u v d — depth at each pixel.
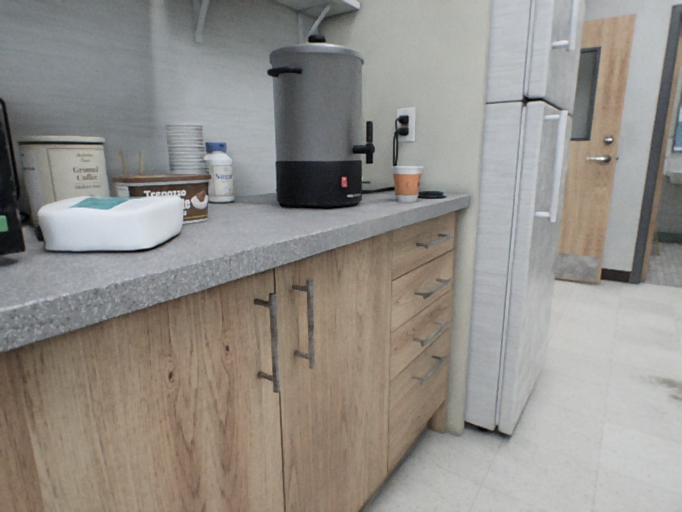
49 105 0.912
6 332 0.372
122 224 0.571
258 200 1.253
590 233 3.398
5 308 0.370
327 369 0.882
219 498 0.668
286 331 0.755
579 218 3.416
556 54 1.345
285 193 1.054
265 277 0.693
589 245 3.419
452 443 1.561
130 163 1.073
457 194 1.399
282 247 0.659
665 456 1.486
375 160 1.572
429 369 1.394
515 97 1.314
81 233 0.567
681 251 4.589
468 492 1.334
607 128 3.203
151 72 1.090
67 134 0.947
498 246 1.431
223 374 0.643
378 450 1.141
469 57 1.318
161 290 0.493
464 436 1.599
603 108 3.190
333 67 0.966
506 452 1.512
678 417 1.705
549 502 1.294
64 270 0.491
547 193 1.531
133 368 0.519
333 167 1.013
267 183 1.484
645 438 1.581
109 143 1.025
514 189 1.373
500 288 1.455
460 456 1.493
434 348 1.409
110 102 1.015
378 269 1.014
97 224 0.567
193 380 0.598
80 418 0.474
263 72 1.406
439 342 1.443
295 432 0.816
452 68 1.353
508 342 1.475
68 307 0.412
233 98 1.317
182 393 0.585
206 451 0.634
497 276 1.453
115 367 0.500
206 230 0.750
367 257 0.963
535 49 1.259
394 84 1.473
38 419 0.438
